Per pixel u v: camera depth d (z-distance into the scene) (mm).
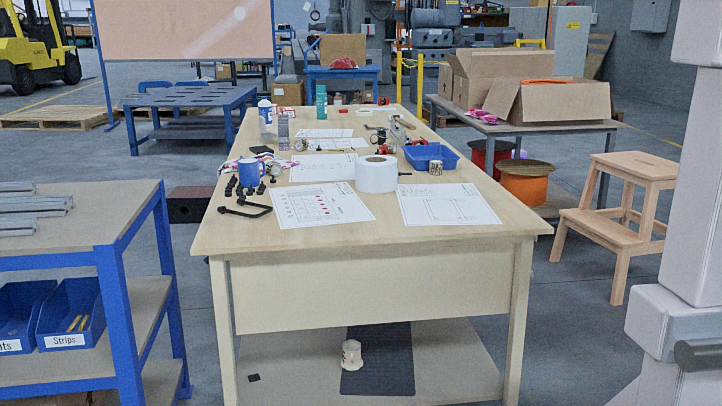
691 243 907
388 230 1616
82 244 1407
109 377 1531
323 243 1539
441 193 1941
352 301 1706
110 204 1700
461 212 1756
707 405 981
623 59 9917
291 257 1630
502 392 1916
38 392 1515
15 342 1591
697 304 908
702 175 875
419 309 1749
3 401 1619
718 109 837
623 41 9894
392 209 1788
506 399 1869
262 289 1651
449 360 2091
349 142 2715
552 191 4044
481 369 2038
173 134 6048
